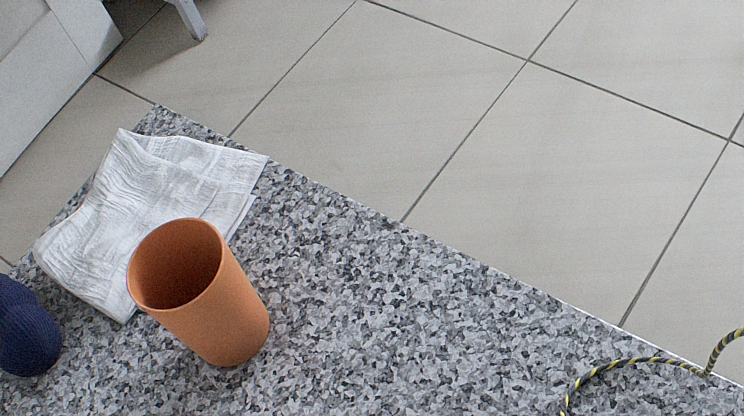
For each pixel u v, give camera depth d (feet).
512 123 5.460
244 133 5.441
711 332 4.730
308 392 1.921
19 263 2.091
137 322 2.006
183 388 1.920
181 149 2.260
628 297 4.837
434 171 5.272
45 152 5.388
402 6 6.017
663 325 4.750
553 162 5.304
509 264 4.941
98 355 1.958
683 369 1.957
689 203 5.156
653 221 5.090
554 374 1.950
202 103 5.579
